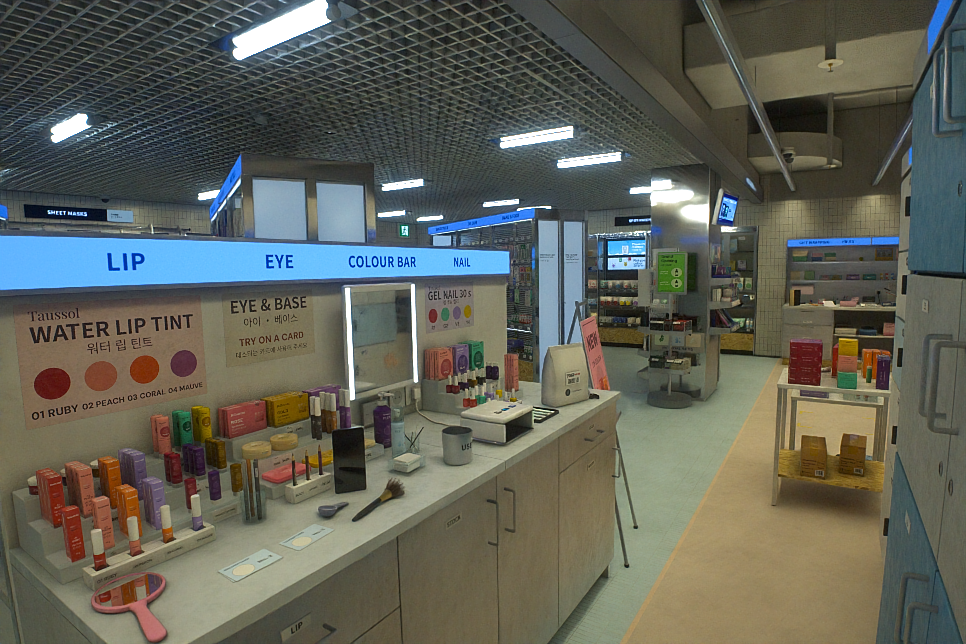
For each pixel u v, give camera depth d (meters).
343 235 3.398
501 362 2.641
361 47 2.519
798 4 3.466
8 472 1.028
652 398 5.600
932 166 1.001
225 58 2.619
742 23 3.665
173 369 1.310
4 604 1.116
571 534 2.029
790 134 6.825
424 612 1.285
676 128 3.833
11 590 1.071
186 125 3.752
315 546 1.064
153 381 1.270
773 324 8.371
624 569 2.547
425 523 1.276
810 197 7.920
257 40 2.337
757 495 3.332
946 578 0.730
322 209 3.316
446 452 1.517
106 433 1.185
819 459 3.061
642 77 2.955
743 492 3.386
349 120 3.749
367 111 3.563
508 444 1.686
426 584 1.287
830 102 6.041
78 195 6.572
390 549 1.174
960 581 0.659
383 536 1.125
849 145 7.575
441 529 1.330
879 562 2.502
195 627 0.808
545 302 6.247
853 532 2.808
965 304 0.731
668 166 5.655
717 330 5.637
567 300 6.416
